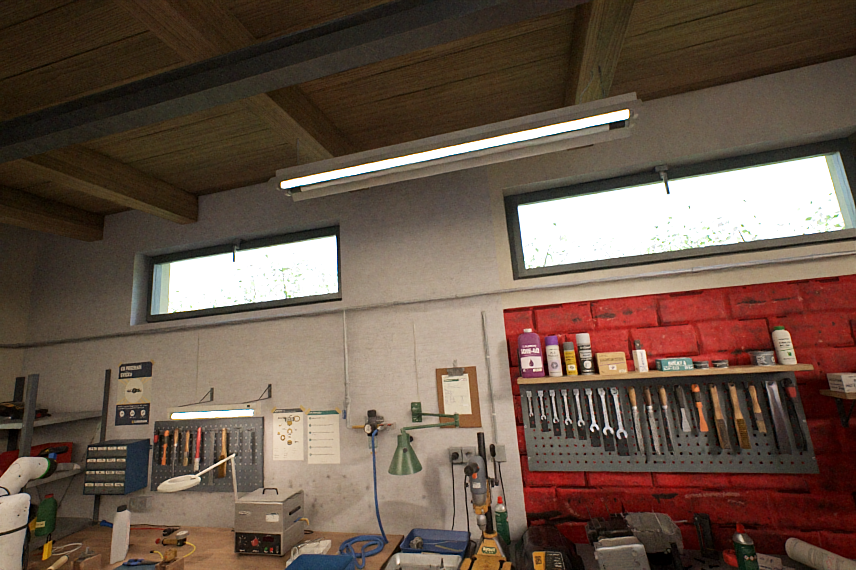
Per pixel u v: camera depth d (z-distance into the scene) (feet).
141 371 8.954
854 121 6.063
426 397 7.124
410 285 7.558
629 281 6.533
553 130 4.884
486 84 6.168
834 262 5.840
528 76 6.061
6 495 5.550
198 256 9.431
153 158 7.581
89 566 6.259
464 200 7.545
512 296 7.005
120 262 9.680
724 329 6.084
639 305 6.457
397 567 5.770
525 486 6.501
